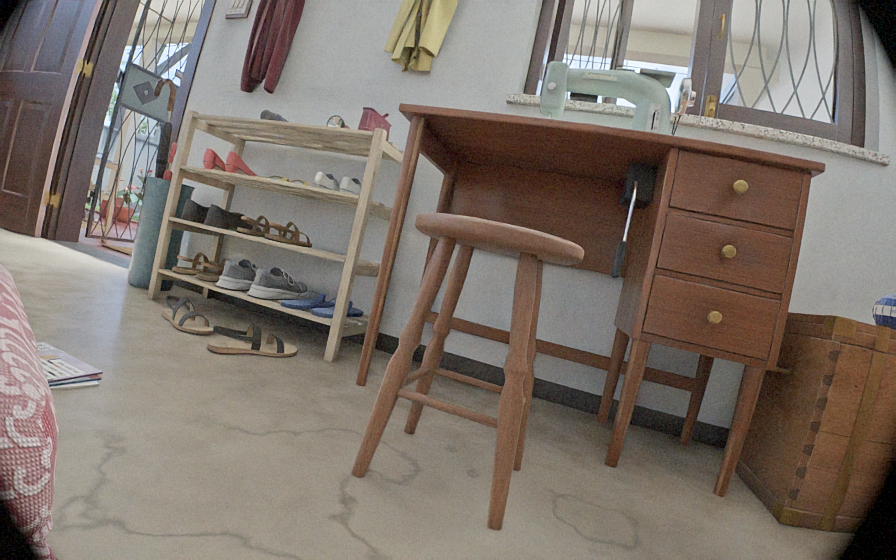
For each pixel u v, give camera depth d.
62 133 2.285
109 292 1.472
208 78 1.944
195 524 0.472
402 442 0.853
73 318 1.080
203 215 1.576
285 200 1.763
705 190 0.902
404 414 1.008
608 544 0.623
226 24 1.936
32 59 2.223
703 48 1.401
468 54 1.559
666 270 0.960
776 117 1.320
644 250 1.020
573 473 0.871
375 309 1.136
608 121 1.399
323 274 1.688
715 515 0.773
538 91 1.609
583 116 1.424
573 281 1.405
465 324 1.424
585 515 0.704
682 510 0.777
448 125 1.144
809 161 0.821
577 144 1.064
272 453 0.691
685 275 0.910
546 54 1.613
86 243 2.534
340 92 1.714
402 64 1.581
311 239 1.714
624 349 1.268
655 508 0.770
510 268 1.469
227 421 0.761
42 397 0.146
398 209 1.130
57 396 0.659
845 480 0.721
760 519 0.774
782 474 0.806
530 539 0.604
